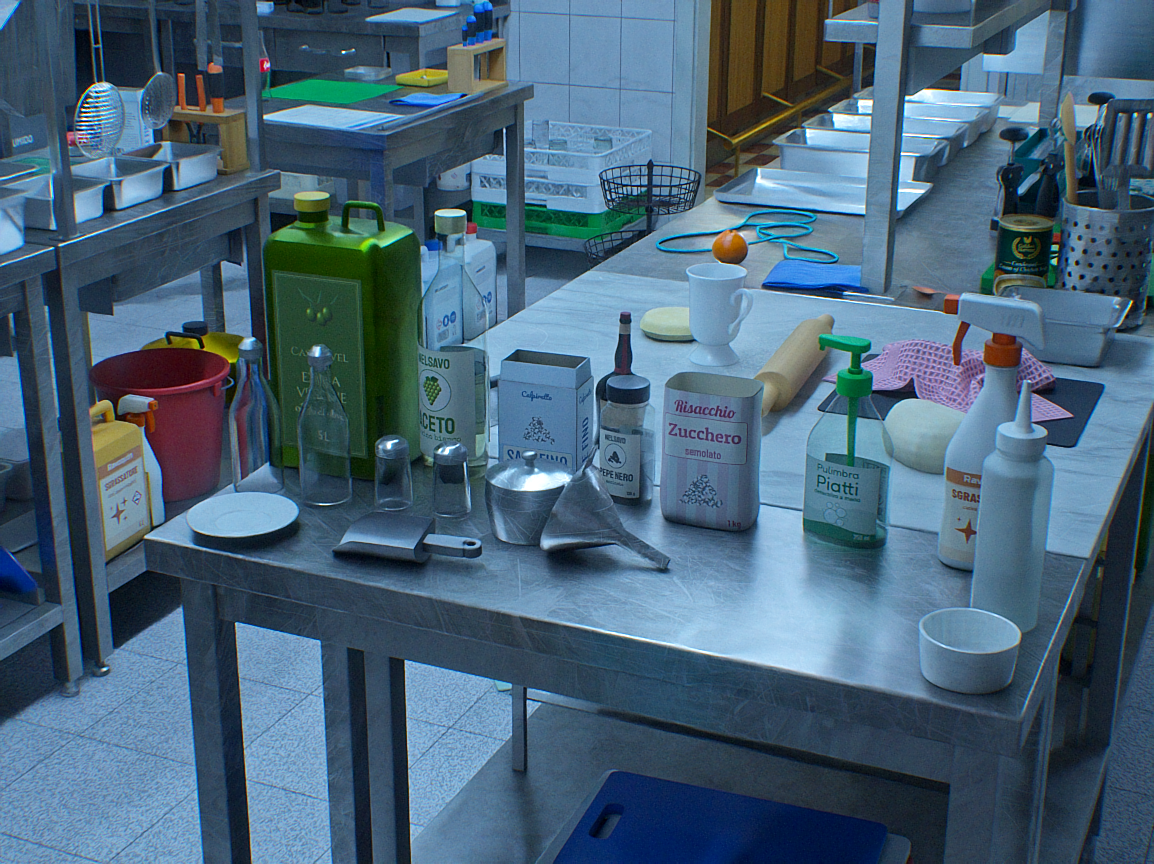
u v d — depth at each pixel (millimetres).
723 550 1766
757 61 8190
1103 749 2677
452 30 6069
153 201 3357
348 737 2155
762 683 1544
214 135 4247
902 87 2551
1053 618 1626
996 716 1461
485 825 2471
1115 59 3937
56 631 3247
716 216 3130
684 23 6127
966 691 1488
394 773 2265
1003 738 1464
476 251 4717
